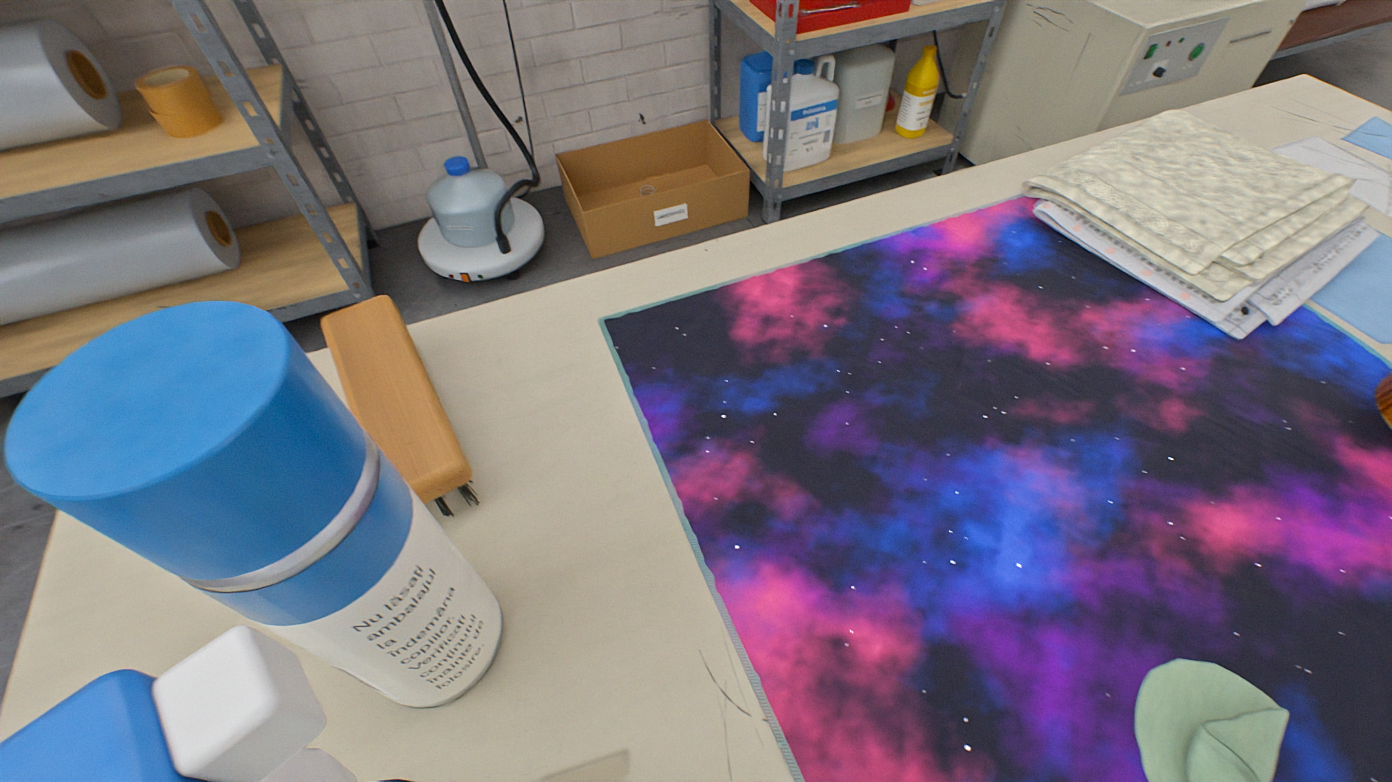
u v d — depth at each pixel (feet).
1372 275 1.576
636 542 1.160
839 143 6.330
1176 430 1.287
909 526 1.164
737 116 6.735
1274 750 0.898
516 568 1.133
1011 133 5.993
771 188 5.800
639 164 6.509
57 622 1.088
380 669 0.815
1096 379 1.378
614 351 1.465
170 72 4.052
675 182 6.629
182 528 0.504
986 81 6.079
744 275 1.630
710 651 1.034
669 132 6.378
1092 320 1.493
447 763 0.939
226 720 0.266
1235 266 1.457
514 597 1.099
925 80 5.911
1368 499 1.179
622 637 1.051
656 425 1.326
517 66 5.447
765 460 1.262
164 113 3.971
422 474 1.094
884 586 1.092
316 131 5.239
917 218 1.769
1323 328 1.460
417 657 0.837
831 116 5.769
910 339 1.466
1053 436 1.284
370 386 1.225
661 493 1.224
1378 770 0.906
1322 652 1.010
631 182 6.627
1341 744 0.928
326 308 5.030
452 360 1.461
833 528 1.164
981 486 1.214
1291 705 0.962
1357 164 1.891
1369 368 1.383
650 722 0.968
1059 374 1.389
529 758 0.941
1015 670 1.003
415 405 1.192
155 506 0.476
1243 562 1.108
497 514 1.203
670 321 1.524
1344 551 1.117
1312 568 1.098
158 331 0.560
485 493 1.233
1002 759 0.925
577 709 0.982
